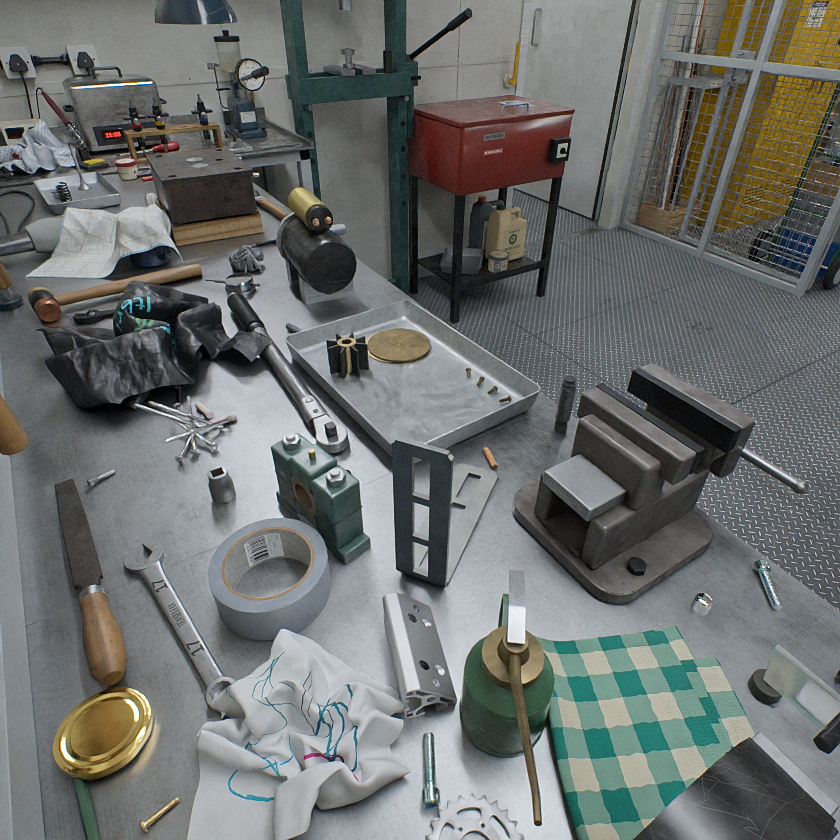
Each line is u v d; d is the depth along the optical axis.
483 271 2.905
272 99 2.366
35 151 1.729
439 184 2.532
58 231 1.202
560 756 0.432
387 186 2.856
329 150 2.604
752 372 2.505
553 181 2.724
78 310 1.031
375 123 2.654
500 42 2.779
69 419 0.779
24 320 1.000
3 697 0.425
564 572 0.586
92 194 1.564
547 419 0.789
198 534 0.621
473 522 0.631
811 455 2.070
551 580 0.578
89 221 1.234
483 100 2.679
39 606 0.549
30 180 1.675
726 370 2.516
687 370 2.513
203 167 1.269
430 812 0.416
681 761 0.441
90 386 0.770
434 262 2.990
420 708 0.464
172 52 2.102
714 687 0.490
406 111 2.424
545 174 2.637
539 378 2.452
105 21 1.957
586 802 0.412
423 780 0.433
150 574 0.570
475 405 0.808
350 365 0.864
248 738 0.447
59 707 0.473
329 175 2.666
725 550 0.610
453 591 0.566
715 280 3.271
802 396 2.364
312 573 0.528
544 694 0.416
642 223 3.995
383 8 2.413
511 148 2.458
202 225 1.278
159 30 2.049
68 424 0.770
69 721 0.452
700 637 0.529
